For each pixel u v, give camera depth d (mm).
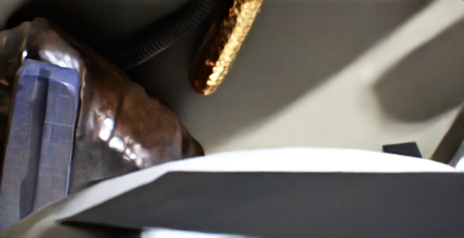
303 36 257
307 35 257
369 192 52
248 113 277
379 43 258
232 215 57
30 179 238
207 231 55
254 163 75
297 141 285
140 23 255
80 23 256
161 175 75
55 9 253
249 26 236
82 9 252
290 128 281
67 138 228
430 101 273
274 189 60
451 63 263
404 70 265
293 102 274
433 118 277
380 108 275
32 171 236
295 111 276
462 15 251
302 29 256
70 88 217
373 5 250
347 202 52
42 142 229
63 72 218
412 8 250
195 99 274
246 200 59
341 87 270
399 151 107
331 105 275
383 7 250
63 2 251
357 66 264
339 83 269
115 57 259
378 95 272
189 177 71
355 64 264
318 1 249
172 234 64
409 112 276
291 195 57
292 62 264
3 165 235
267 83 269
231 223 55
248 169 73
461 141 284
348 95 272
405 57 262
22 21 256
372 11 251
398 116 277
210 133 283
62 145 229
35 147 230
